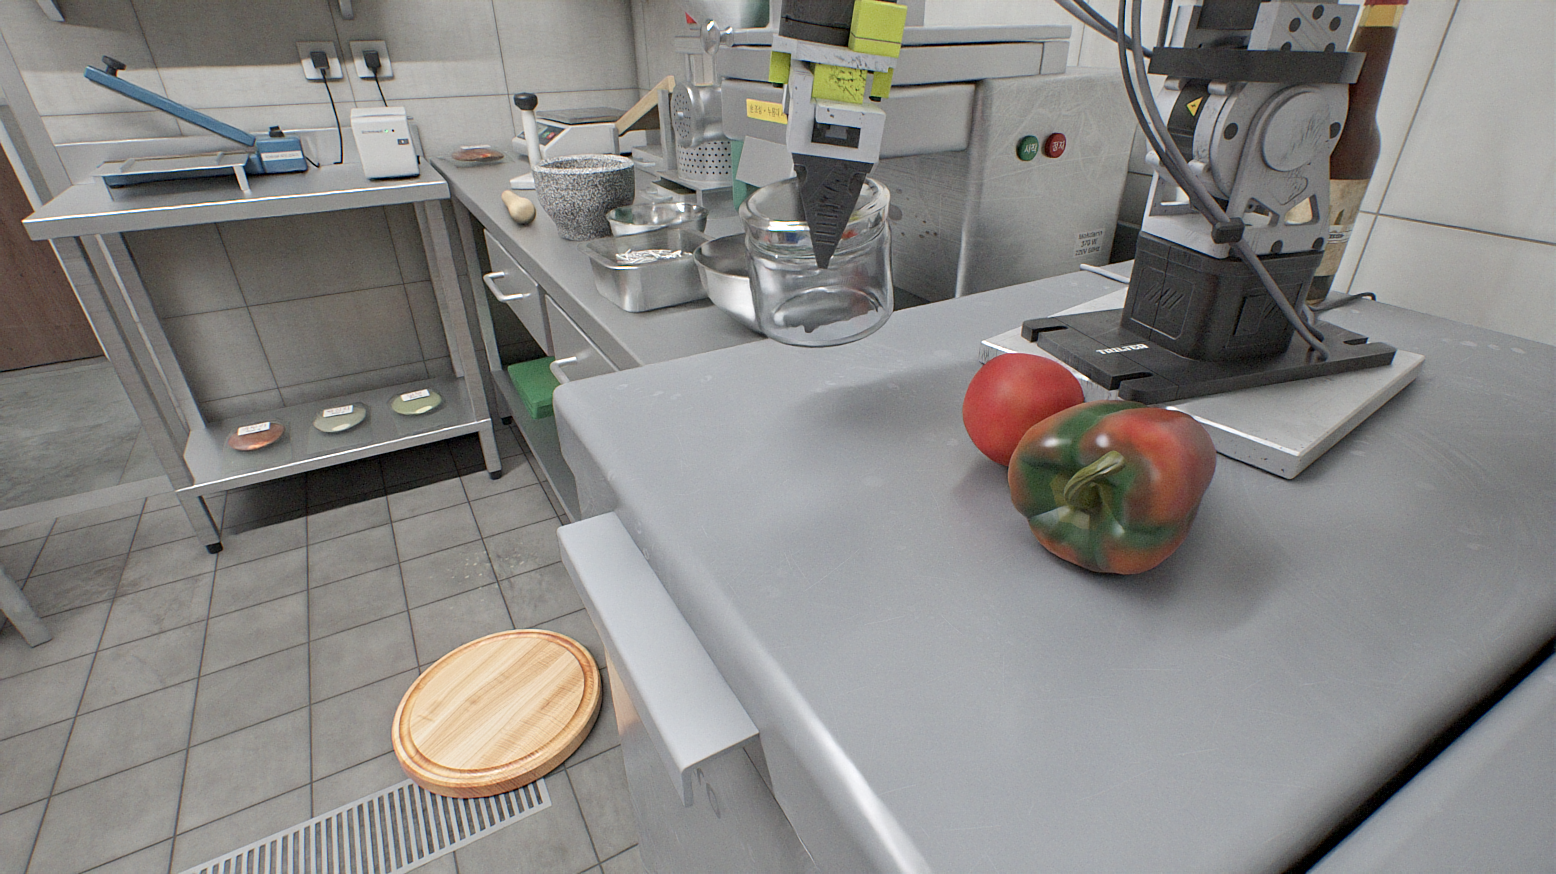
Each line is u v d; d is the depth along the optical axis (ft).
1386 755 0.837
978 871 0.715
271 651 5.236
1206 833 0.747
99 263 6.101
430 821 4.099
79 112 5.675
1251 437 1.346
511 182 5.454
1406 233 2.351
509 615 5.537
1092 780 0.800
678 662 1.076
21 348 9.555
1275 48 1.275
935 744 0.842
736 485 1.320
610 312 3.102
